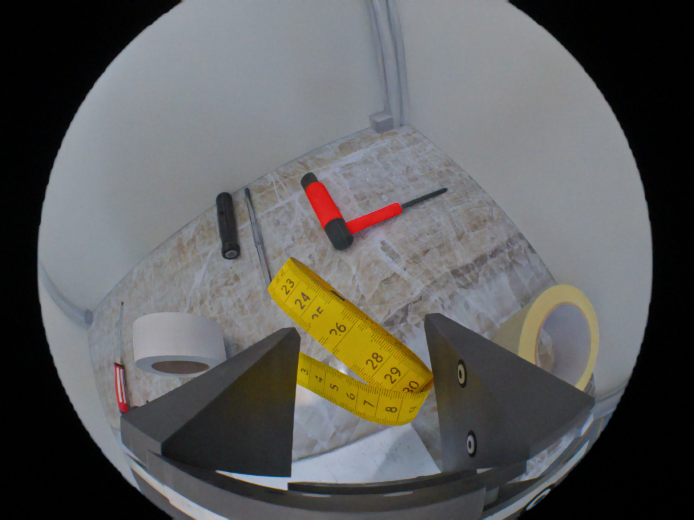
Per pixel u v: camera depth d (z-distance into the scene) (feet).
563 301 0.513
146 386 0.849
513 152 0.705
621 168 0.200
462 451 0.167
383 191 1.079
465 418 0.175
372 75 1.019
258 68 0.773
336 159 1.218
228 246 0.990
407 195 1.050
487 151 0.840
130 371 0.894
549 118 0.447
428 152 1.148
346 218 1.048
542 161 0.589
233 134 0.984
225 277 1.028
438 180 1.061
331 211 0.970
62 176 0.341
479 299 0.812
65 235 0.608
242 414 0.196
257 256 1.043
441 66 0.738
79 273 0.865
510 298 0.788
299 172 1.221
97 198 0.721
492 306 0.791
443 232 0.948
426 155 1.140
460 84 0.726
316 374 0.397
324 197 1.008
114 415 0.756
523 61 0.366
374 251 0.962
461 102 0.796
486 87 0.618
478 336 0.240
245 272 1.020
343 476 0.596
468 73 0.643
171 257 1.150
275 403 0.272
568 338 0.567
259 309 0.937
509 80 0.496
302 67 0.857
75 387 0.444
